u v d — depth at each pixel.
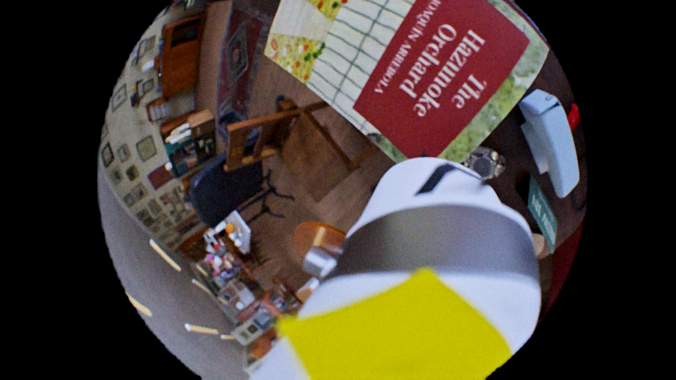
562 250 0.320
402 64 0.132
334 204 1.936
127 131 2.207
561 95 0.129
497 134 0.263
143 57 1.468
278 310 4.938
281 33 0.181
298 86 1.523
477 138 0.122
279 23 0.175
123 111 1.768
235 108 2.357
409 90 0.139
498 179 0.292
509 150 0.257
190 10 1.656
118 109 1.540
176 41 2.001
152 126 2.964
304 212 2.373
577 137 0.122
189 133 2.780
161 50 1.668
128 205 3.188
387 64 0.139
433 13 0.094
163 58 1.825
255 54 1.646
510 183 0.277
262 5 0.411
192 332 2.844
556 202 0.205
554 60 0.098
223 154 1.097
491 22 0.071
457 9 0.081
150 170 3.657
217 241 5.045
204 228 8.749
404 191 0.071
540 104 0.129
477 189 0.069
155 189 4.234
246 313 7.437
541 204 0.213
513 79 0.083
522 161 0.245
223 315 8.450
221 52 2.037
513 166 0.262
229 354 3.750
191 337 2.502
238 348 5.220
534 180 0.234
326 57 0.167
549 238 0.185
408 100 0.144
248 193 1.474
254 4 0.423
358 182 1.612
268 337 4.804
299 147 1.101
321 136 0.965
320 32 0.156
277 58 0.203
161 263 4.545
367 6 0.118
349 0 0.122
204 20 1.969
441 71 0.117
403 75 0.136
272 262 4.871
